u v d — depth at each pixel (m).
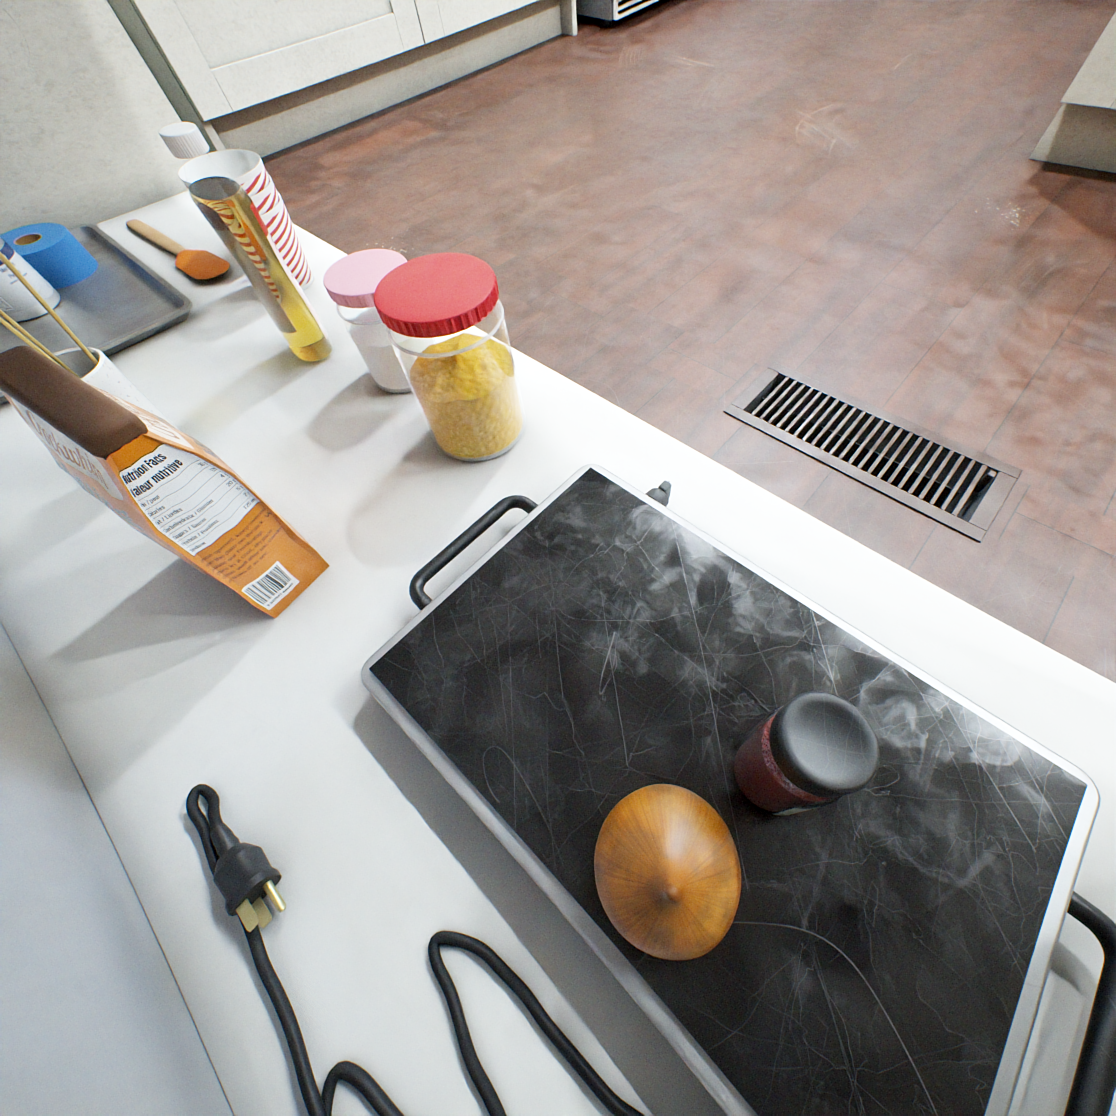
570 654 0.354
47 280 0.719
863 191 0.997
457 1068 0.275
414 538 0.464
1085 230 0.870
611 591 0.379
